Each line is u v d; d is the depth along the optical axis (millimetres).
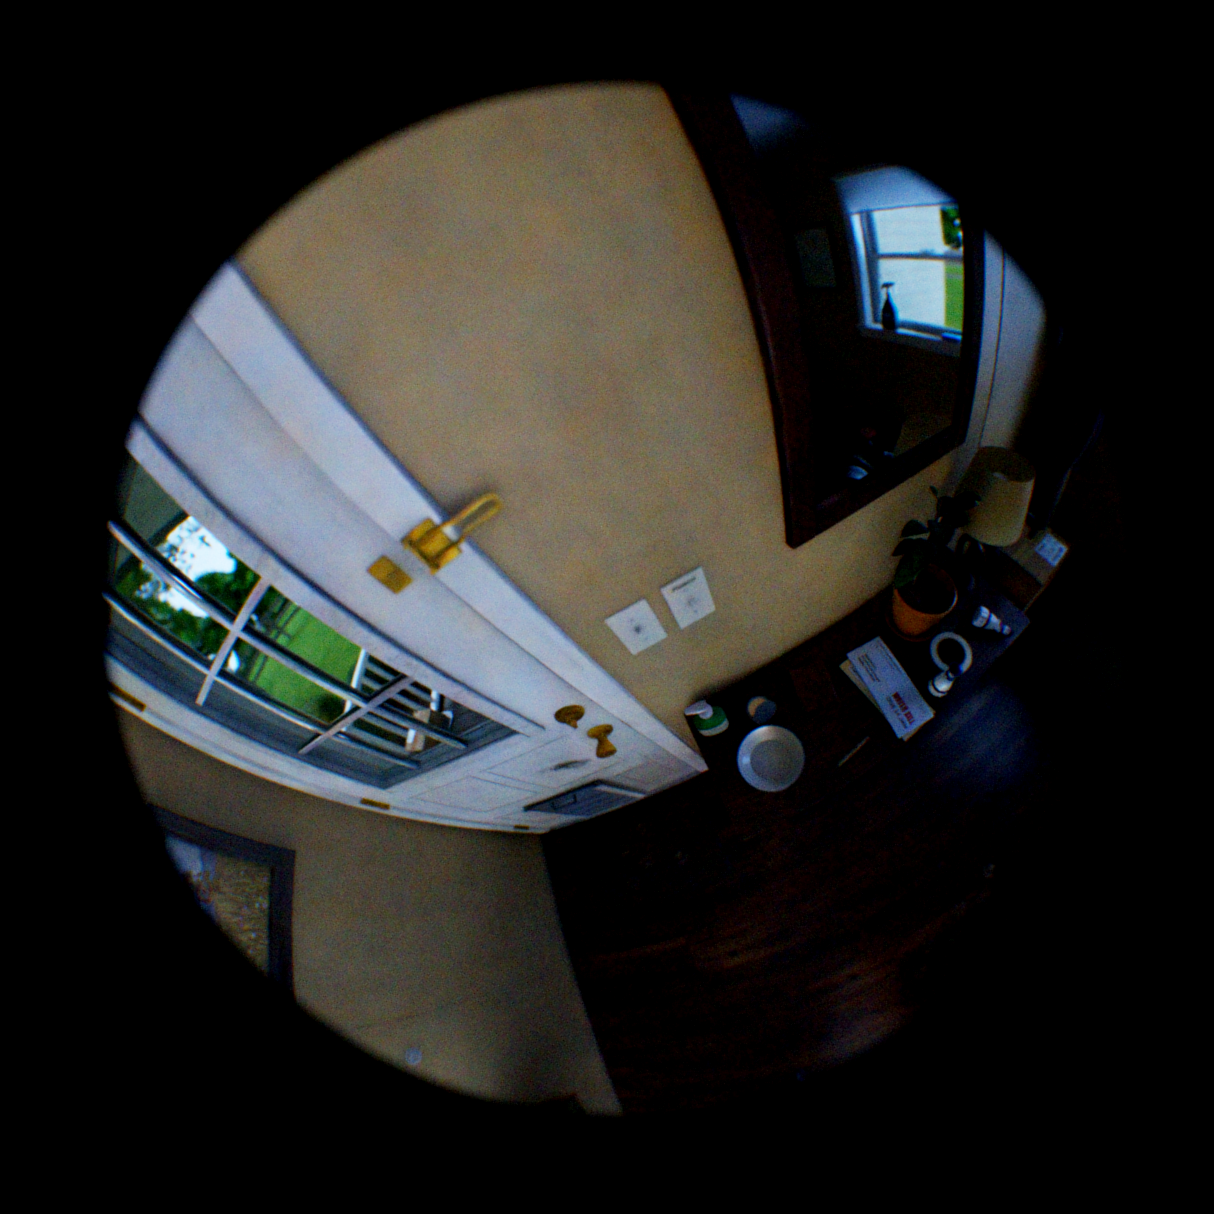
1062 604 811
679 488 363
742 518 421
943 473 487
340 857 581
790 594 587
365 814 747
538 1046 531
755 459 361
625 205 152
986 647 504
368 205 96
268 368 137
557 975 878
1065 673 694
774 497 411
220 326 91
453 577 337
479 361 217
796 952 732
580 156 115
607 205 150
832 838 960
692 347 255
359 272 131
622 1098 443
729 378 284
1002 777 703
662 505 372
